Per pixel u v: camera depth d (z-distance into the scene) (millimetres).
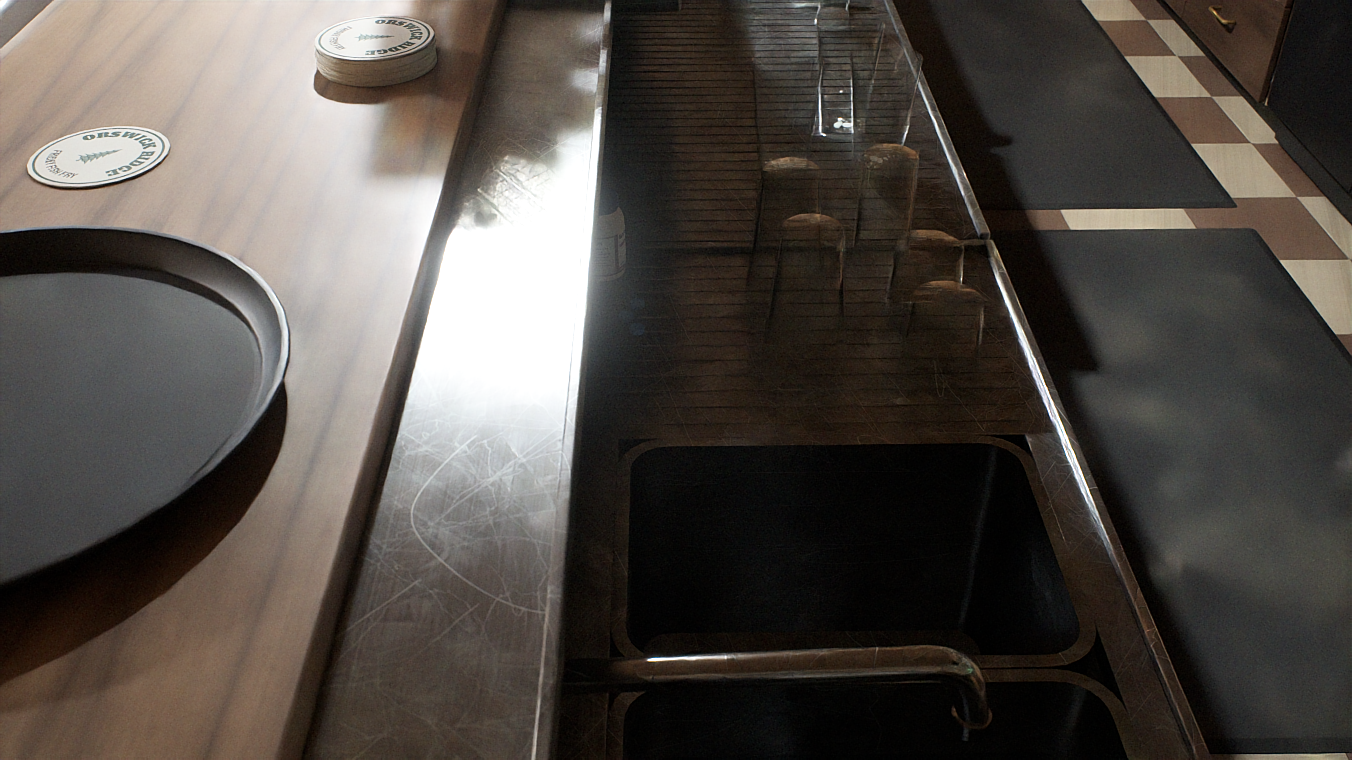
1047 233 3007
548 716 561
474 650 607
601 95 1096
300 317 794
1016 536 1182
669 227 1511
